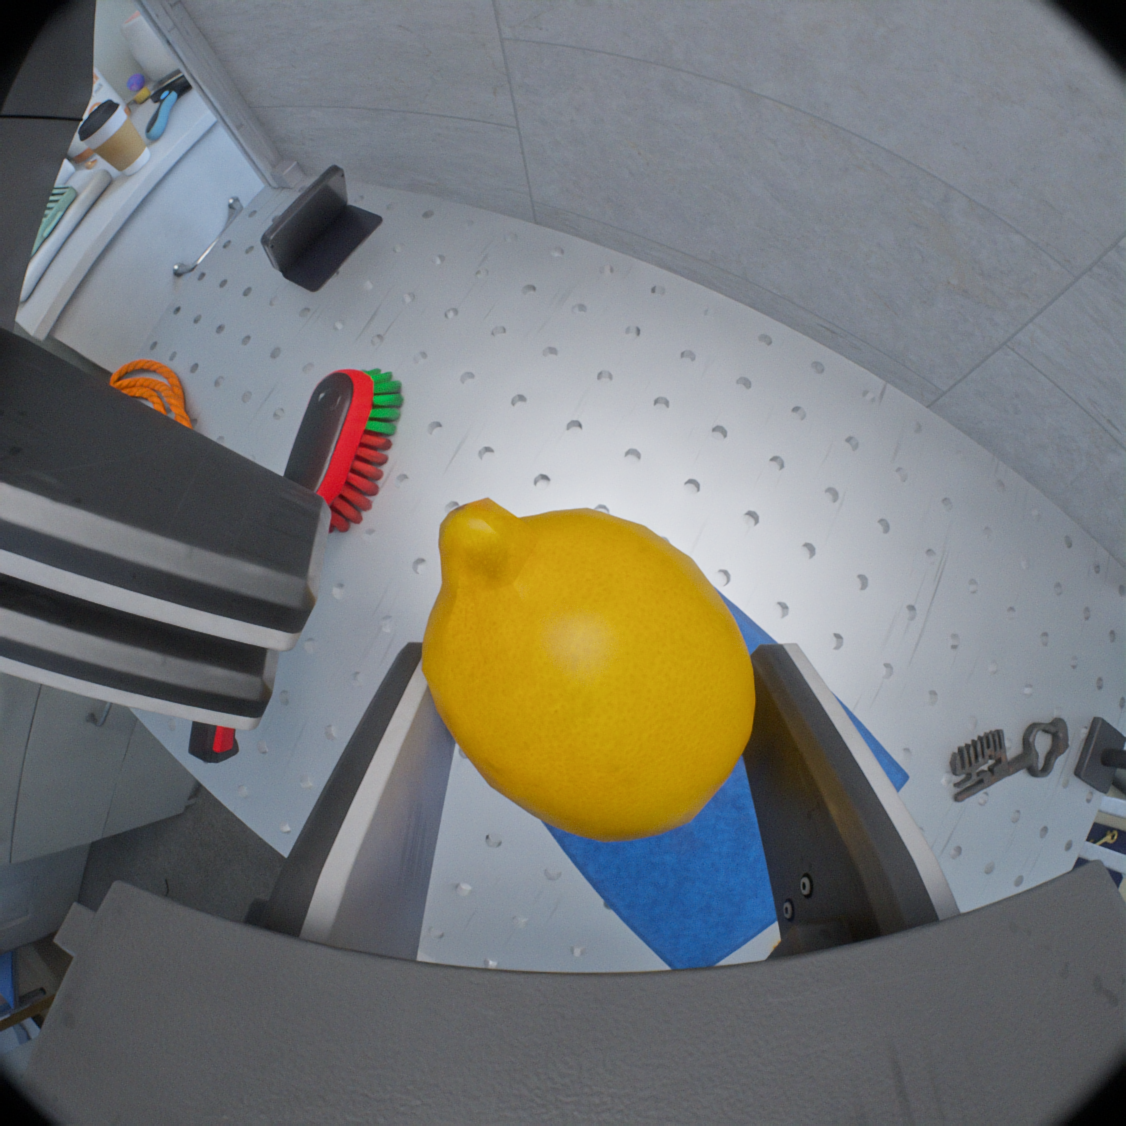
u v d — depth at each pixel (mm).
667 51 205
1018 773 319
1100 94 79
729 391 390
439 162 392
